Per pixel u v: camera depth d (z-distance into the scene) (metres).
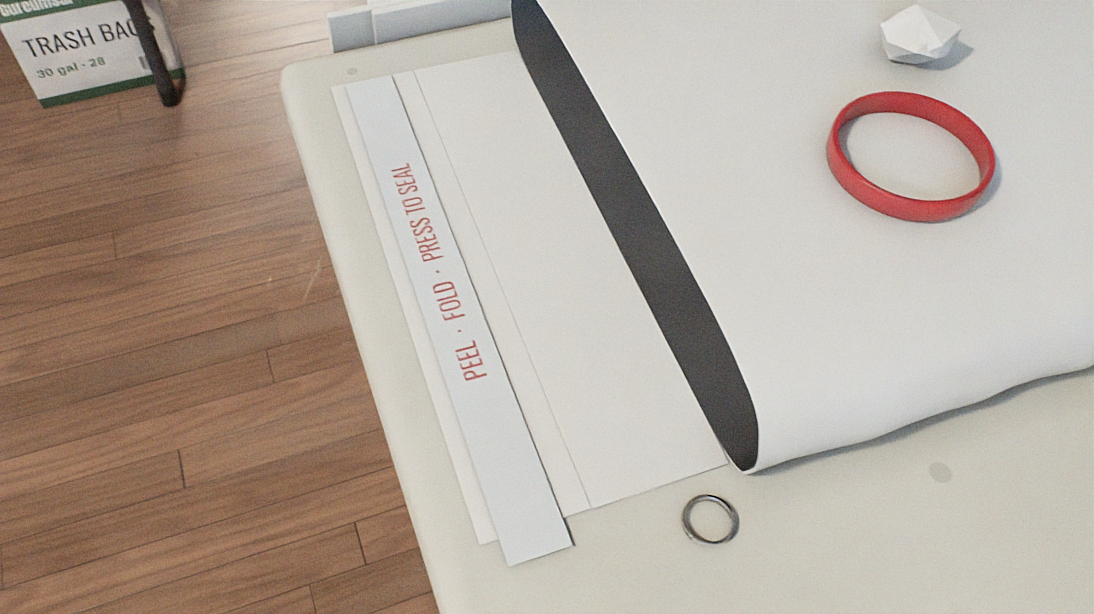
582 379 0.392
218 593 1.073
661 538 0.353
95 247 1.366
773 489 0.367
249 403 1.222
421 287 0.416
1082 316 0.366
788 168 0.391
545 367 0.395
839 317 0.351
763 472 0.371
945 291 0.360
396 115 0.481
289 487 1.154
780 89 0.420
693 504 0.362
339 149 0.469
